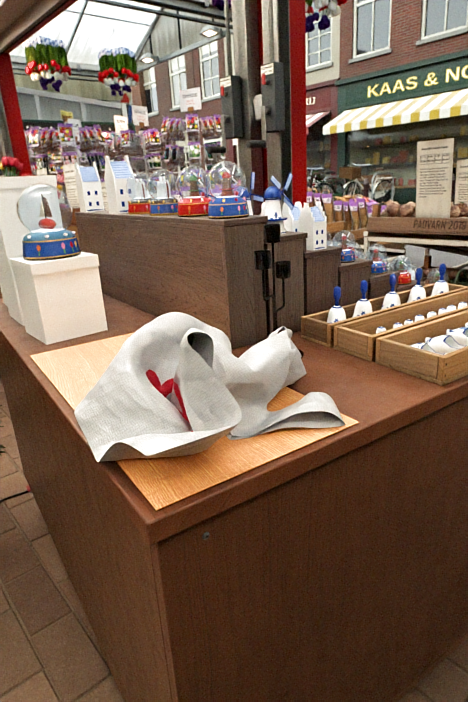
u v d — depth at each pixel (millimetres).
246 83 1849
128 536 517
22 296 955
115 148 6761
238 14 1792
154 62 7356
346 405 600
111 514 563
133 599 569
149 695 621
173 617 466
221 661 522
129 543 520
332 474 550
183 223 862
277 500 509
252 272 809
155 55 7322
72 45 7060
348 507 583
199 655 500
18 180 980
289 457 495
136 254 1073
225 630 513
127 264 1132
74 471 710
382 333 735
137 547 494
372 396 620
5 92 4073
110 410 523
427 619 782
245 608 523
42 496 1182
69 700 951
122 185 1144
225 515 472
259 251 709
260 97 1848
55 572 1274
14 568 1296
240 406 558
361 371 701
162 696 557
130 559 534
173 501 433
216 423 479
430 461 664
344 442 532
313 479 533
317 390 647
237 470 474
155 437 418
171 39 6949
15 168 3278
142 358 571
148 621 529
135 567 522
